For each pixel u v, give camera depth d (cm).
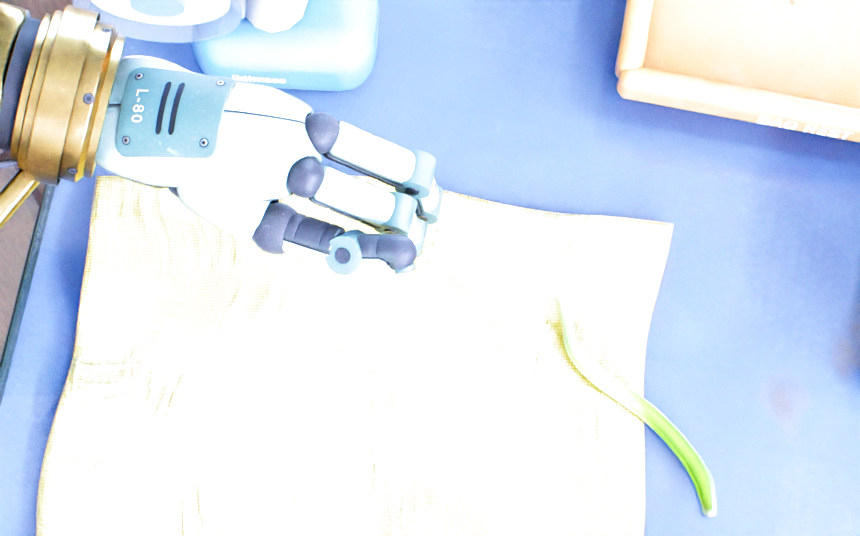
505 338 85.1
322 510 83.0
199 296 85.2
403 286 85.6
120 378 84.1
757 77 84.6
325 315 85.1
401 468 83.4
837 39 85.2
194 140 65.8
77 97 65.2
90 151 66.3
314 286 85.5
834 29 85.3
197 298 85.2
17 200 67.8
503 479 83.3
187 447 83.5
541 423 84.1
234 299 85.2
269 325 85.0
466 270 85.8
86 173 67.6
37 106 64.9
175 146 66.0
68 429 83.5
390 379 84.2
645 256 86.1
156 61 68.2
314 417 84.0
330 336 84.7
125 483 83.0
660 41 84.9
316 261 66.6
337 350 84.3
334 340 84.6
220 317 85.0
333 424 83.9
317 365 84.2
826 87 84.6
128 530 82.5
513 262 86.0
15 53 65.6
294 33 83.2
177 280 85.4
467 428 84.0
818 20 85.4
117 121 66.9
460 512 83.0
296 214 66.9
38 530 82.4
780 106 82.8
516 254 86.0
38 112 64.9
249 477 83.2
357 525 82.8
